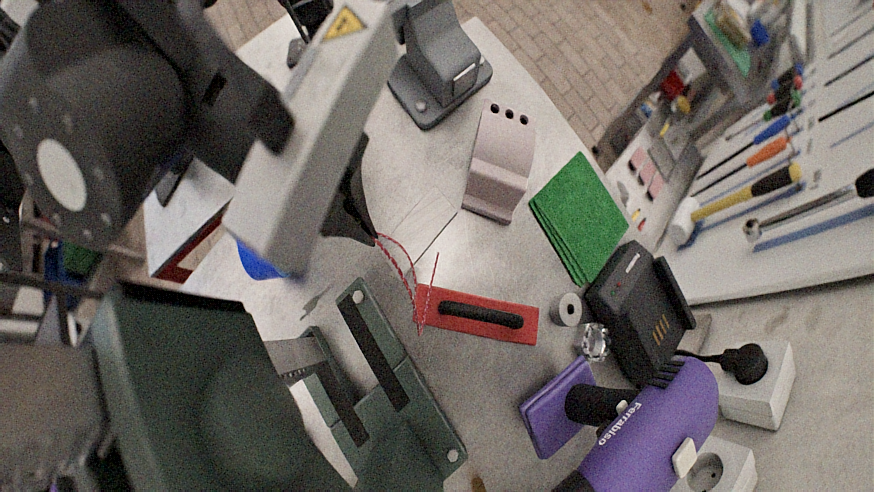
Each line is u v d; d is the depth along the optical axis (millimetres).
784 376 139
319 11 405
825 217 157
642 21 1606
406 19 337
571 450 335
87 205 55
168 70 78
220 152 118
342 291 380
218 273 387
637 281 317
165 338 73
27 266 622
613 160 1382
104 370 50
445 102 400
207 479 61
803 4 384
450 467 310
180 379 71
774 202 271
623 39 1557
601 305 334
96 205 56
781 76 348
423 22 342
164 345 71
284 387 111
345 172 147
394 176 407
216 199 469
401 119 424
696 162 736
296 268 89
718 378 243
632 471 132
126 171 60
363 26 85
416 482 222
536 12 1580
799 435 108
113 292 59
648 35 1579
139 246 1348
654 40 1572
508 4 1590
